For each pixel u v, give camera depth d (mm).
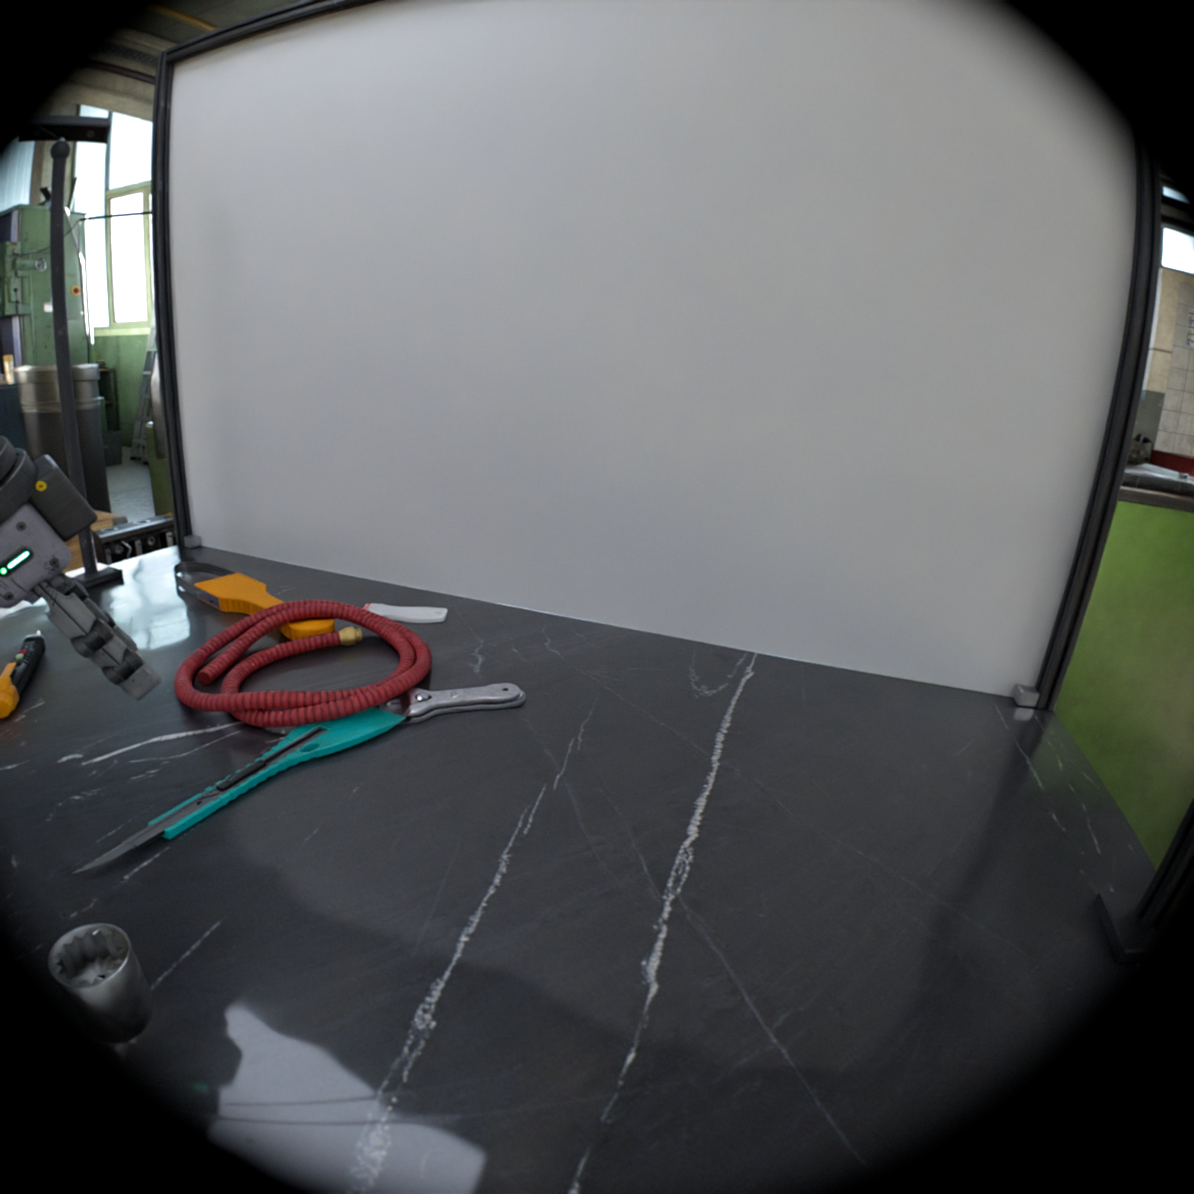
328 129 716
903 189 544
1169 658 696
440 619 745
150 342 5826
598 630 750
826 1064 263
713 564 704
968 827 431
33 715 483
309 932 322
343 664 628
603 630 750
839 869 392
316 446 846
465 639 703
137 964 254
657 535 717
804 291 599
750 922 349
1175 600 678
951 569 621
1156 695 711
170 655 615
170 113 785
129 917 311
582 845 406
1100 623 716
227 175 781
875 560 644
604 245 651
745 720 570
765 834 424
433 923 337
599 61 599
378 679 603
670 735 540
